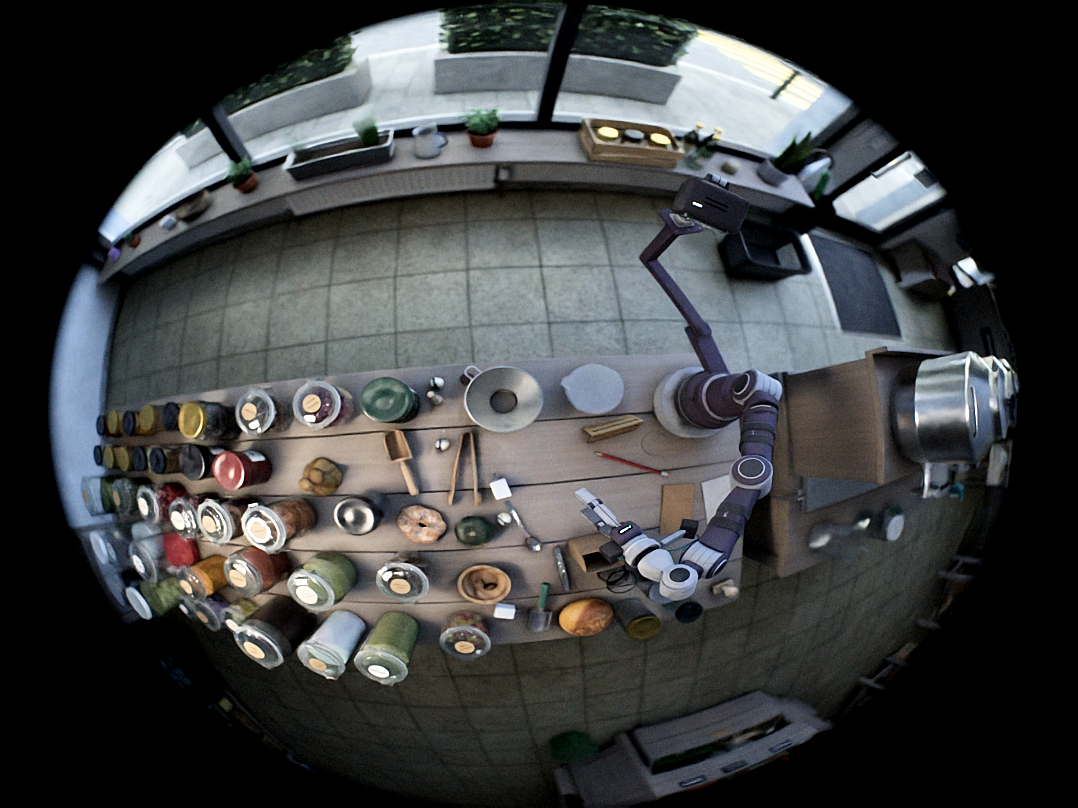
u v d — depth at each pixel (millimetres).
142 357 1376
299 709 1272
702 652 1559
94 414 1165
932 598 1853
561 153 1219
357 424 772
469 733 1386
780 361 1722
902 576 1765
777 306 1752
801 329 1759
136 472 678
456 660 1444
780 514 894
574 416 819
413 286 1571
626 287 1665
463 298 1588
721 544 417
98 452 556
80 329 909
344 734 1279
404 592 642
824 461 724
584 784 1021
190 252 1451
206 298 1455
